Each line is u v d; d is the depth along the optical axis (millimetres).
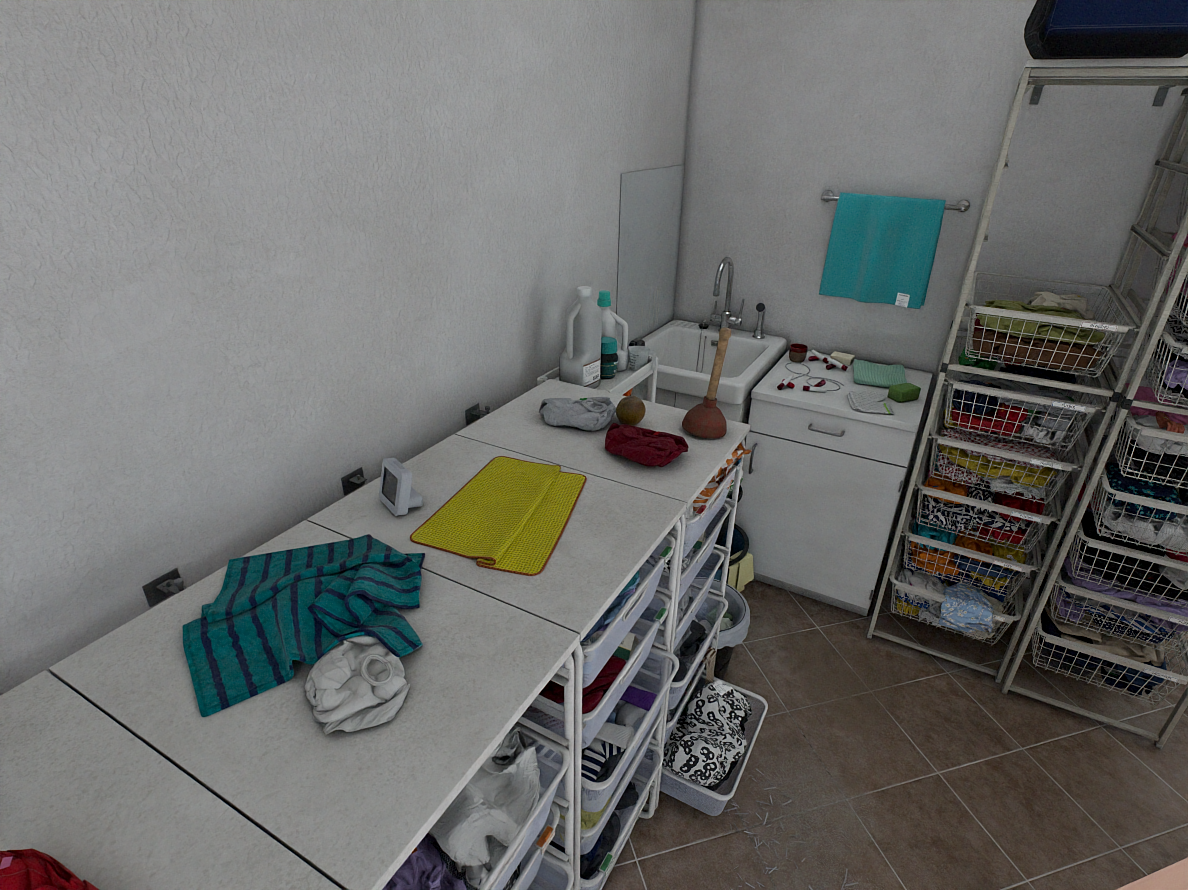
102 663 913
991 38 2072
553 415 1617
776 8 2321
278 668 905
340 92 1225
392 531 1209
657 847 1733
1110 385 1835
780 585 2688
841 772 1942
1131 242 2028
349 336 1380
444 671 912
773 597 2639
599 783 1184
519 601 1045
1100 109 2013
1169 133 1960
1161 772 1964
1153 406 1707
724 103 2526
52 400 937
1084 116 2037
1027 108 2096
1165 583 1890
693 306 2916
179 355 1079
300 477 1355
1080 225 2146
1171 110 1939
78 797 737
